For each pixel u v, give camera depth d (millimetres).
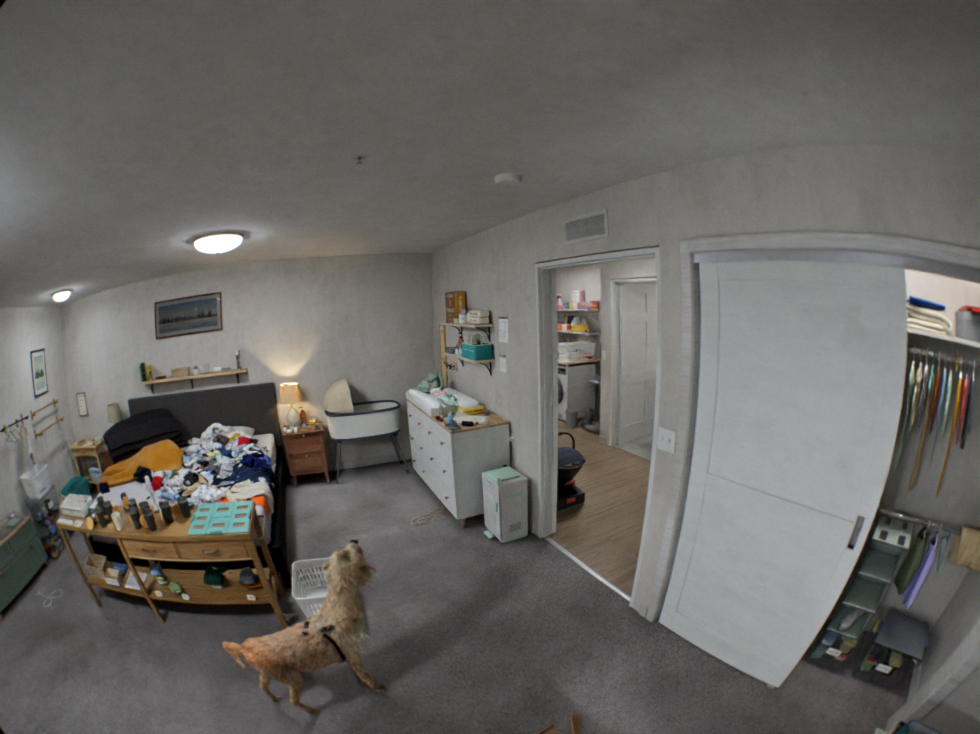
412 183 1872
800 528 1172
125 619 1058
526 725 1254
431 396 3888
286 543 2536
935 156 330
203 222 1786
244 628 1669
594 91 949
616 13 540
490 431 3209
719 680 1281
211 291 3515
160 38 229
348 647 1354
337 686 1416
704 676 1355
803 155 981
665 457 1870
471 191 2108
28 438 1068
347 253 4091
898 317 759
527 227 2774
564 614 2115
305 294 4055
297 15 437
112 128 407
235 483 2503
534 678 1593
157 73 346
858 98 435
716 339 1567
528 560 2741
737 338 1475
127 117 422
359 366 4447
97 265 1625
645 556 2005
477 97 1006
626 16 544
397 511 3513
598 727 1183
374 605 2183
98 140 395
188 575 1724
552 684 1537
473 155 1532
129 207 1051
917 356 1010
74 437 2449
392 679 1549
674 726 1057
